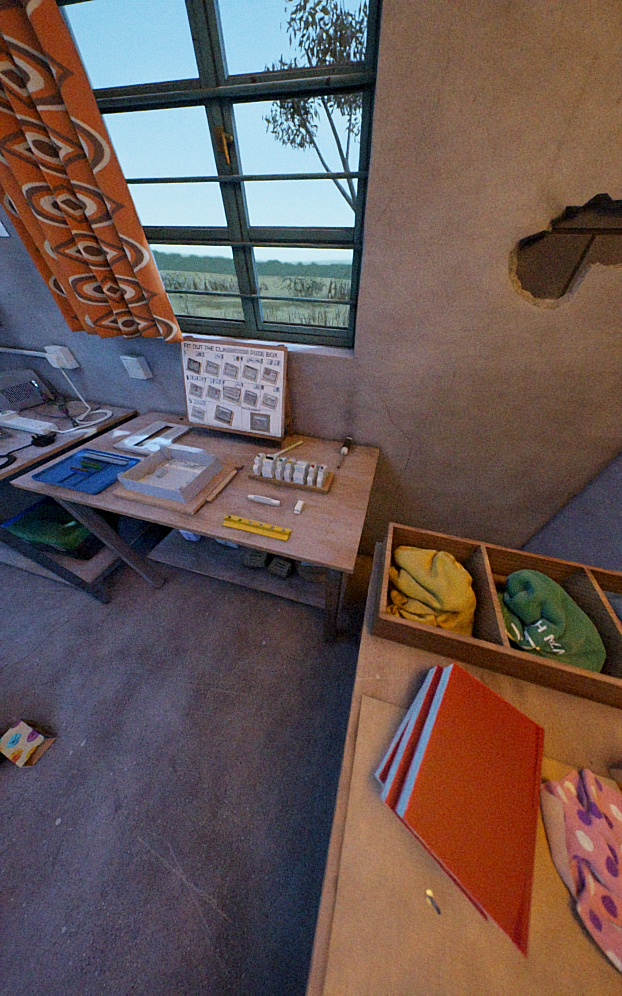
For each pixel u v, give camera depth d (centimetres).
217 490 78.0
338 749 95.1
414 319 70.2
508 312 64.1
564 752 42.0
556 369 69.6
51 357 107.2
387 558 56.1
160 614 129.8
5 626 123.3
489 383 76.2
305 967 65.2
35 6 44.3
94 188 62.8
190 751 93.6
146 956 65.6
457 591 48.7
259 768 90.9
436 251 60.0
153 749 93.7
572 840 33.3
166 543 139.8
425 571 53.5
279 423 90.9
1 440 99.3
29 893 71.6
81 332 101.9
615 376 67.3
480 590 55.2
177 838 79.3
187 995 62.3
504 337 67.7
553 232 54.5
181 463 87.0
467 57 43.2
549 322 63.4
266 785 88.0
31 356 118.4
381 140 51.3
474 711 35.3
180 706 103.0
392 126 49.8
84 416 113.3
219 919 69.7
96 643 119.1
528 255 57.7
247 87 58.1
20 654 114.8
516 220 53.7
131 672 111.0
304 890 73.3
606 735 43.7
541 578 51.7
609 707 46.6
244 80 58.5
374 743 41.8
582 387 70.8
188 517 70.8
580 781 38.8
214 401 93.9
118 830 80.1
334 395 91.9
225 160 67.8
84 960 65.0
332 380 88.3
